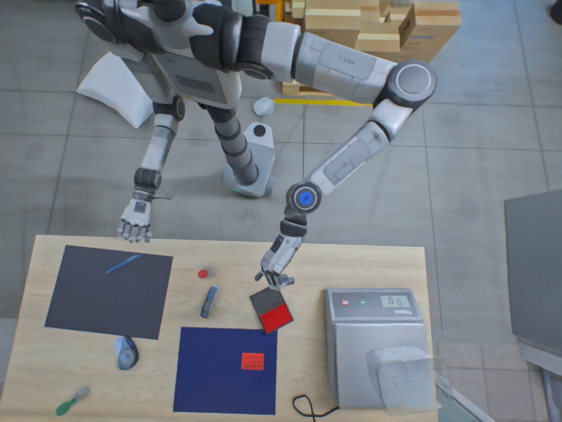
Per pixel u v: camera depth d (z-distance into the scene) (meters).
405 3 1.938
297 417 0.716
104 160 1.832
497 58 2.007
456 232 1.738
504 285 1.671
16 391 0.726
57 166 1.822
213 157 1.839
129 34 0.490
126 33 0.489
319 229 1.739
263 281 0.787
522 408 1.532
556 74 1.981
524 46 2.029
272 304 0.770
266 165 1.595
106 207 1.765
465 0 2.115
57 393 0.726
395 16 1.681
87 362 0.741
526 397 1.544
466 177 1.815
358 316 0.690
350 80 0.447
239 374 0.734
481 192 1.794
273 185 1.661
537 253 1.510
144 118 1.826
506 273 1.686
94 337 0.755
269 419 0.714
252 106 1.919
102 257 0.799
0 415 0.704
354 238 1.728
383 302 0.715
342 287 0.784
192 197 1.781
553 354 1.399
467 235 1.734
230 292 0.781
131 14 0.457
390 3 1.942
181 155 1.841
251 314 0.768
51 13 2.078
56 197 1.778
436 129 1.887
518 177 1.816
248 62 0.484
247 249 0.806
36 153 1.841
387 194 1.789
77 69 1.977
